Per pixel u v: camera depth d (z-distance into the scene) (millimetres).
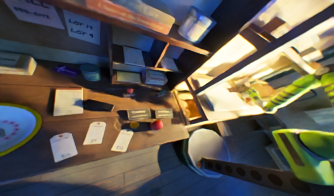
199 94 659
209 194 1095
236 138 1804
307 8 469
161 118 556
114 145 398
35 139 321
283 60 913
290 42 313
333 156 397
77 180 767
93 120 418
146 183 927
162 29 297
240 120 2196
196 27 336
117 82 575
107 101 488
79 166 813
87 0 205
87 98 458
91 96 470
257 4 285
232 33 344
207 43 434
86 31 385
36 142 318
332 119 1483
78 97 436
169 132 532
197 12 306
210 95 681
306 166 419
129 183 879
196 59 491
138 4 233
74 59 508
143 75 660
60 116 381
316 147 423
